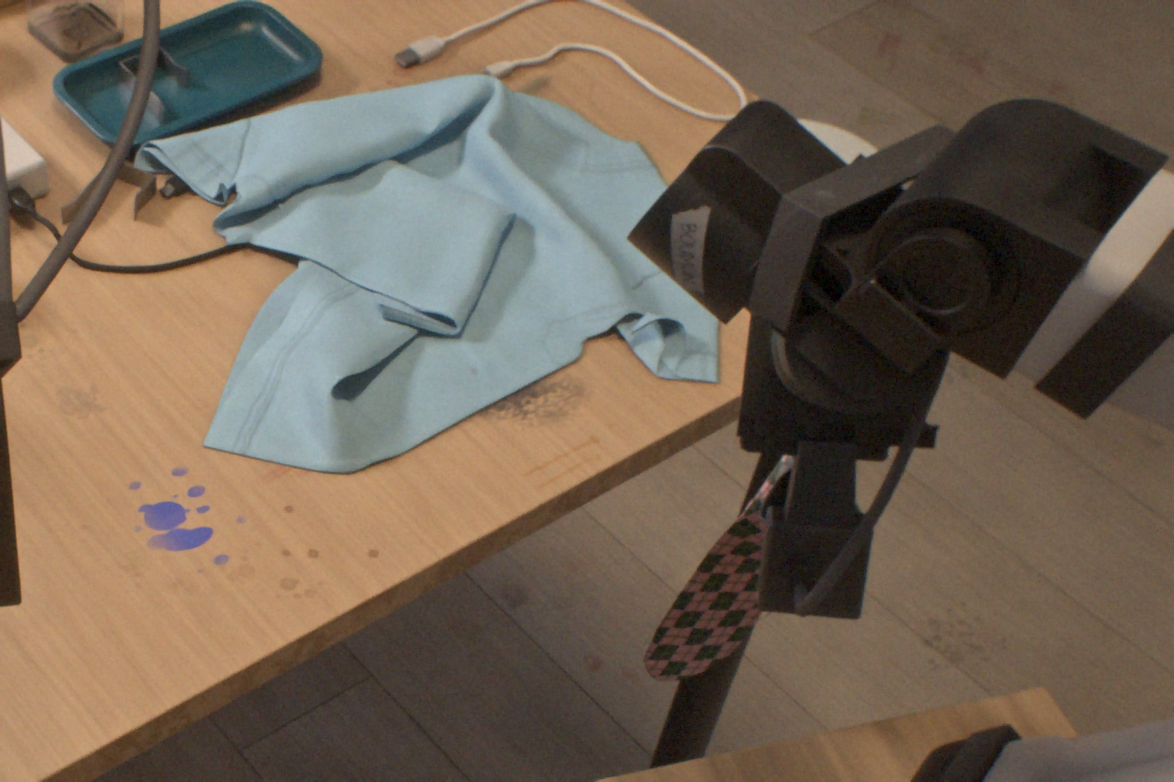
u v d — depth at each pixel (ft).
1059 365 2.165
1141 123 8.302
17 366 3.678
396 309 3.731
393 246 3.895
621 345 3.784
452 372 3.705
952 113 8.325
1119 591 6.642
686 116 4.260
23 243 3.907
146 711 3.167
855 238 2.314
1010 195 2.125
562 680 6.298
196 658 3.242
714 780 3.402
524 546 6.668
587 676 6.312
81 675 3.209
